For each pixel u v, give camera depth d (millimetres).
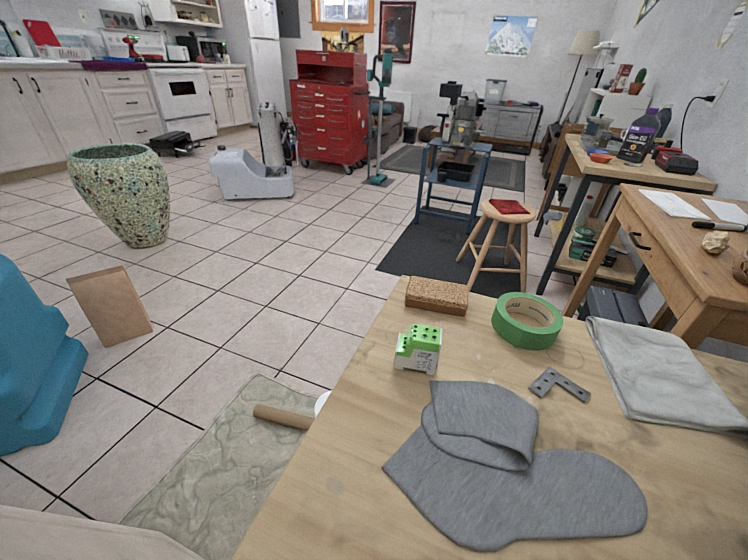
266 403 1214
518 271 1815
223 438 1097
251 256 2068
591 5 4168
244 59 4879
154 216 1971
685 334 690
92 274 1277
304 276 1917
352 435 378
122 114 3497
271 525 303
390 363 470
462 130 2228
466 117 2235
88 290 1277
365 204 2891
